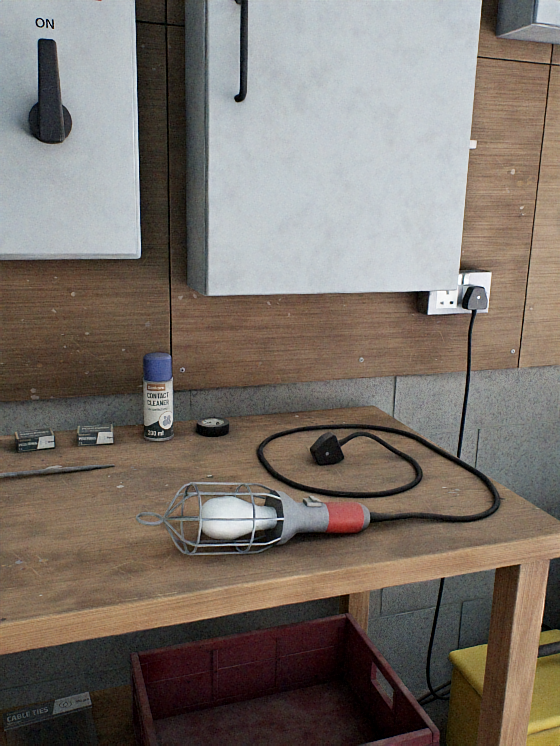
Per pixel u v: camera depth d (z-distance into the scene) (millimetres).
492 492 1030
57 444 1197
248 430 1293
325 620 1375
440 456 1184
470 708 1425
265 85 1090
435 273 1268
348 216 1187
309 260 1182
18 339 1211
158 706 1297
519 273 1519
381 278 1234
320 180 1156
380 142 1175
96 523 912
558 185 1499
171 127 1212
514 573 944
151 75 1182
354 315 1412
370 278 1227
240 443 1223
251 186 1120
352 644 1374
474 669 1428
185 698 1312
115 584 770
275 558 834
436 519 937
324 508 873
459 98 1203
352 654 1372
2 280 1180
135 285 1255
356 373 1444
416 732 1090
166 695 1297
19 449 1152
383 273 1233
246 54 1035
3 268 1177
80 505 964
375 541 882
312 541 878
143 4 1152
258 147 1109
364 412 1420
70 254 1077
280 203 1143
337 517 872
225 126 1085
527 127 1441
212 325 1319
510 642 961
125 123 1057
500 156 1436
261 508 847
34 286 1199
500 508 987
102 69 1030
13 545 850
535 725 1284
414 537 895
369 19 1120
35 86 1006
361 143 1164
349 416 1392
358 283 1222
